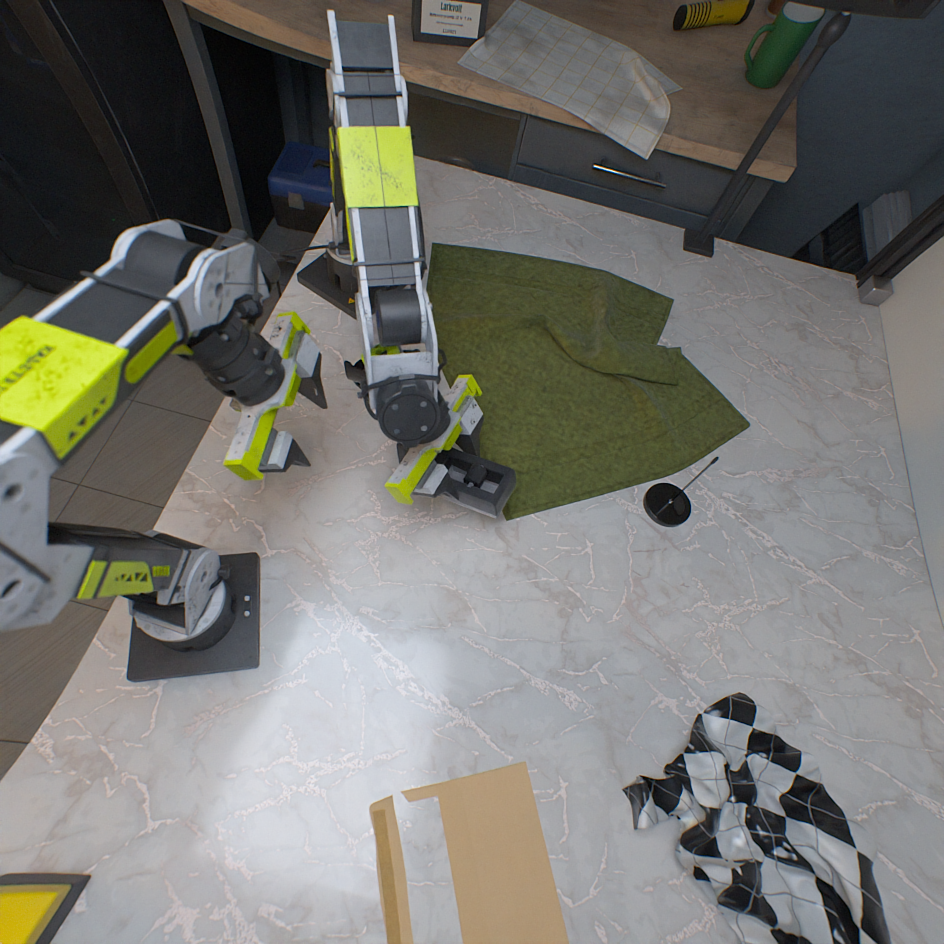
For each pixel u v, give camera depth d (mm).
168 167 1451
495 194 1145
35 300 1868
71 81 1195
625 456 884
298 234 1851
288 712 661
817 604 811
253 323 561
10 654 1380
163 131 1402
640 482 865
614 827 647
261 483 790
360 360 901
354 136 543
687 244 1131
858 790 703
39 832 588
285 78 1889
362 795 631
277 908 577
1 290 1814
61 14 1137
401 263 572
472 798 643
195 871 583
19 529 319
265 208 2045
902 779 717
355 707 673
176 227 468
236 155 1752
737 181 1018
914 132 1672
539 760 671
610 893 618
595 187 1351
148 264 412
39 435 316
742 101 1273
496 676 709
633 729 700
